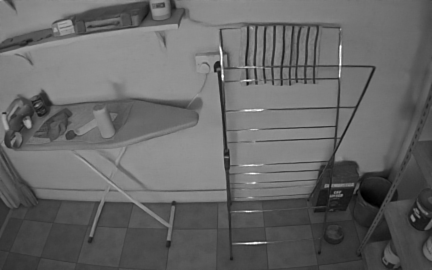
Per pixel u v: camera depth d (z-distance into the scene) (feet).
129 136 4.346
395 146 5.759
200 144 5.850
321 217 6.287
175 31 4.422
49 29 4.267
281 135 5.654
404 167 3.789
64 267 5.665
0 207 6.976
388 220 4.240
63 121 4.605
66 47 4.572
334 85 4.918
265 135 5.664
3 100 5.257
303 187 6.515
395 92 4.923
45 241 6.176
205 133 5.673
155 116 4.675
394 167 6.090
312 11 4.127
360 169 6.208
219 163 6.163
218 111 5.347
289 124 5.483
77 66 4.806
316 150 5.875
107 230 6.425
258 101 5.188
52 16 4.204
